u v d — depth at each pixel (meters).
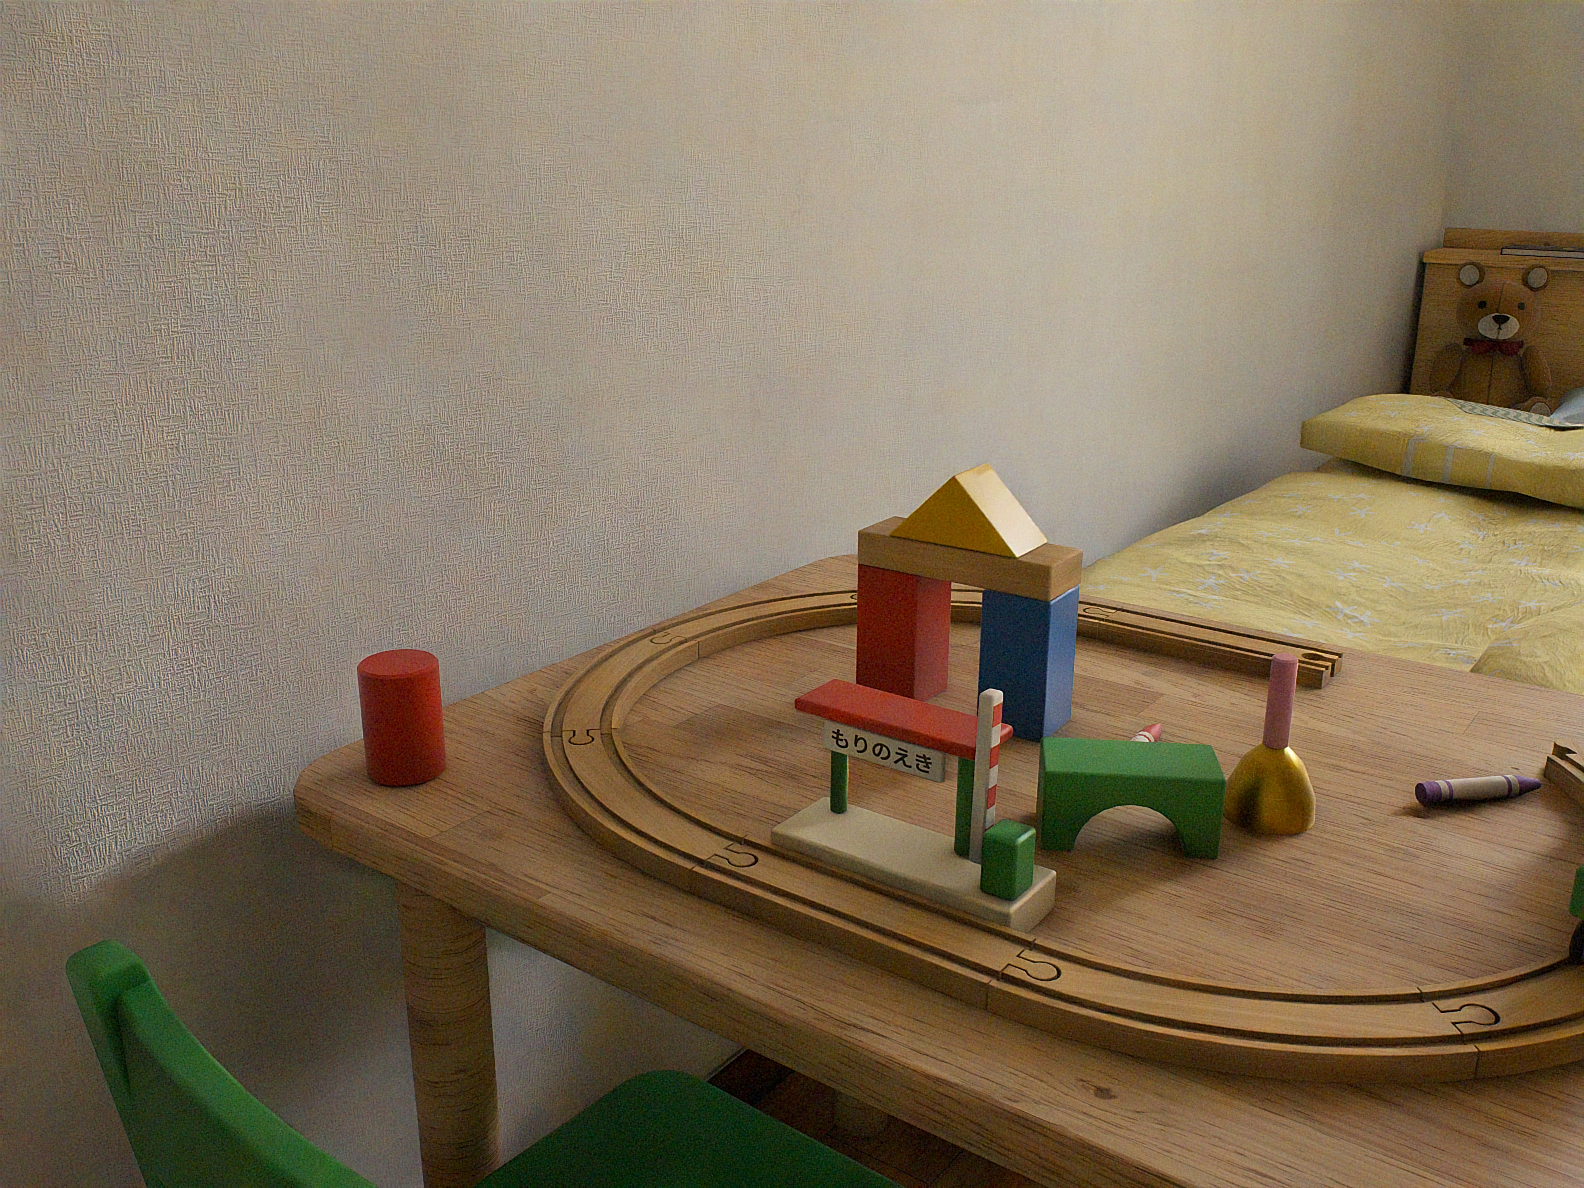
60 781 0.698
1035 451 1.489
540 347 0.901
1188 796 0.660
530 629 0.941
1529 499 1.774
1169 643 0.928
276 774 0.800
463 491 0.872
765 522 1.129
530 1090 1.026
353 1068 0.886
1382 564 1.448
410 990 0.786
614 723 0.791
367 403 0.803
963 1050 0.529
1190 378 1.803
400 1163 0.934
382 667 0.733
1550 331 2.498
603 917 0.619
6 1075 0.702
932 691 0.857
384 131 0.779
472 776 0.754
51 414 0.661
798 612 0.974
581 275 0.918
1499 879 0.650
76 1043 0.730
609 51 0.901
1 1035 0.697
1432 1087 0.508
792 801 0.727
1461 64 2.602
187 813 0.758
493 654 0.918
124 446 0.693
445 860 0.668
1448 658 1.179
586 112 0.895
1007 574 0.781
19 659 0.670
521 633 0.935
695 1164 0.771
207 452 0.729
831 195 1.119
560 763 0.748
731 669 0.905
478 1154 0.818
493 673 0.921
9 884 0.686
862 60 1.119
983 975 0.560
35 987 0.706
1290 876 0.654
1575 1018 0.531
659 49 0.937
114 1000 0.546
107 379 0.680
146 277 0.686
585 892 0.639
